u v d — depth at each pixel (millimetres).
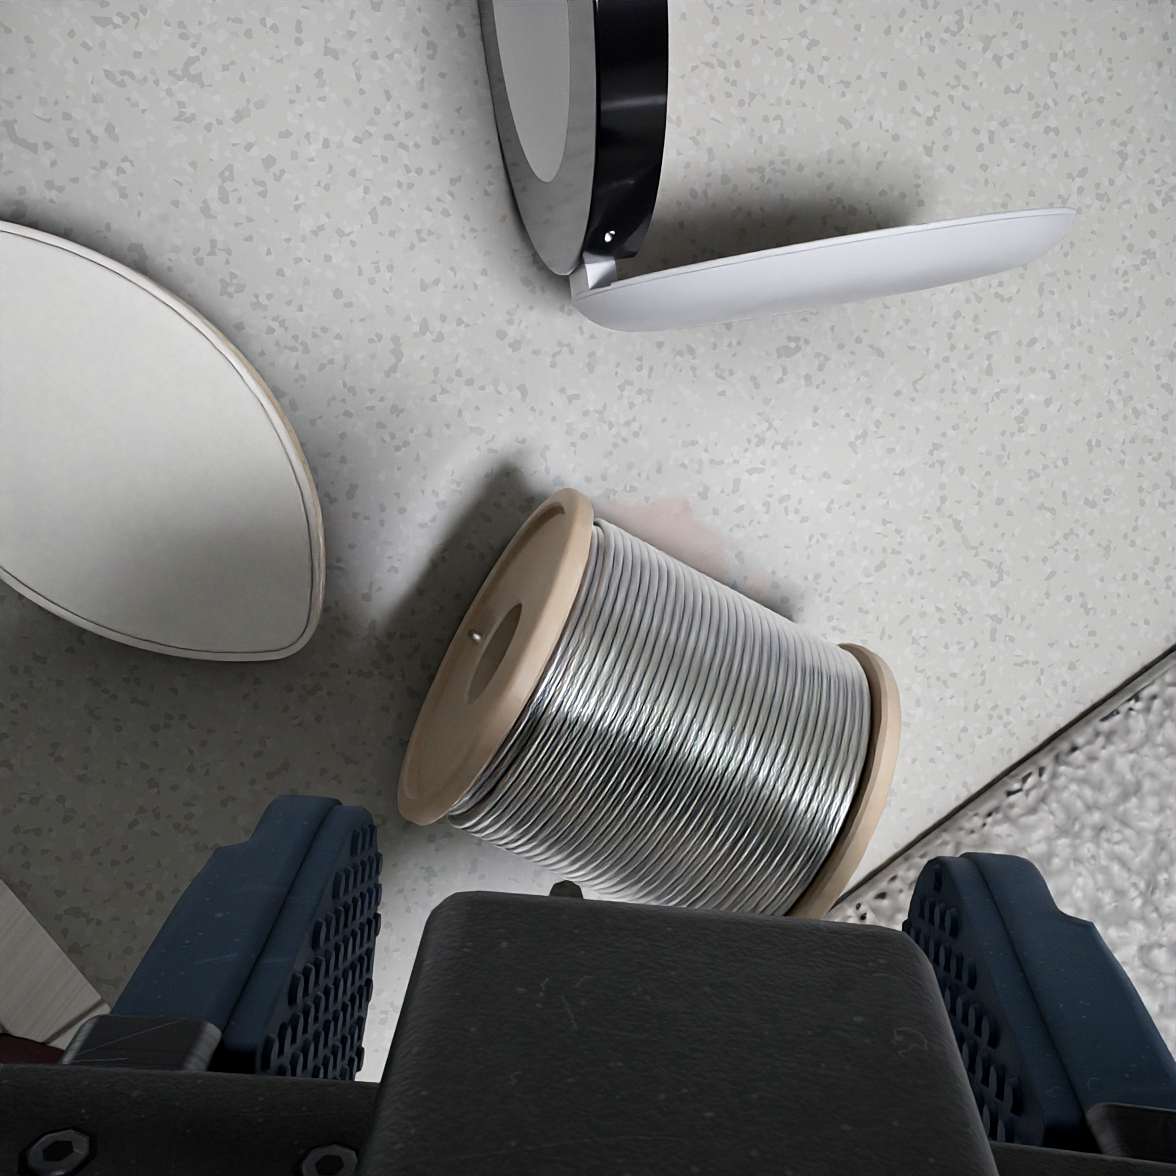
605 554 198
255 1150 96
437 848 241
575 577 189
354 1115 99
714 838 195
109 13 217
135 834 229
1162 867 268
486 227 232
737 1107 71
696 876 199
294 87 223
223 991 121
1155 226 259
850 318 248
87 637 225
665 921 85
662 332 241
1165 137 258
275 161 224
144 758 228
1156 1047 123
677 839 195
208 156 222
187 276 223
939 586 257
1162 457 265
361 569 233
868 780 199
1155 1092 118
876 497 253
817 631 253
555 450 239
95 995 1064
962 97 249
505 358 235
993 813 259
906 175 248
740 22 238
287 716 233
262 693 232
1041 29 250
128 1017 115
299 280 226
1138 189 258
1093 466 262
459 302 232
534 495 238
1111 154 256
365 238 228
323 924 135
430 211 230
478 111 230
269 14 222
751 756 195
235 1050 116
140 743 228
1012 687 263
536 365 236
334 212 227
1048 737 265
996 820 259
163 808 230
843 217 246
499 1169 66
